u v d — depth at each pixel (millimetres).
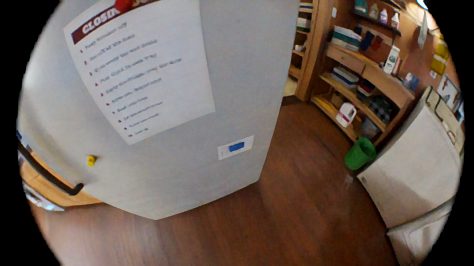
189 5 124
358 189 856
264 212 820
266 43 226
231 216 802
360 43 941
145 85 178
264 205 855
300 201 859
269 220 780
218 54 206
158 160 310
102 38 86
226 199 885
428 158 241
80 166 171
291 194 901
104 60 110
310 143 1223
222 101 285
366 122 1061
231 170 547
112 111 168
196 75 215
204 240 677
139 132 229
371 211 686
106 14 66
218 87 255
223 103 290
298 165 1066
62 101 84
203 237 690
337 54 986
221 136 365
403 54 498
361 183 890
